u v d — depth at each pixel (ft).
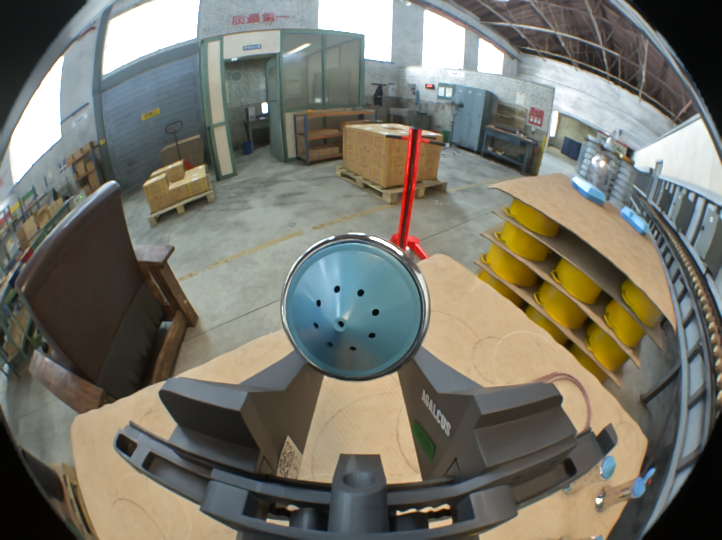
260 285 5.355
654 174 6.928
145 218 8.476
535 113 12.130
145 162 12.665
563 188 2.907
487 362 1.324
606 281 1.757
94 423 0.673
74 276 1.397
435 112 19.944
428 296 0.234
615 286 1.695
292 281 0.242
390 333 0.213
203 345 4.038
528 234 2.482
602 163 2.650
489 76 13.450
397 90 22.112
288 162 12.955
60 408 1.613
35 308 0.657
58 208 5.110
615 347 1.632
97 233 1.802
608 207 2.798
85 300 1.628
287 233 7.009
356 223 7.473
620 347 1.510
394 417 1.101
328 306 0.196
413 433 0.277
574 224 1.858
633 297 1.406
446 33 19.386
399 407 1.143
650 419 1.723
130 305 2.767
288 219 7.653
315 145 13.368
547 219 2.234
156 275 3.319
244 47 7.286
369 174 9.064
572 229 1.827
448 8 15.960
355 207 8.316
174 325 3.698
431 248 6.578
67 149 6.187
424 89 19.431
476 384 0.224
